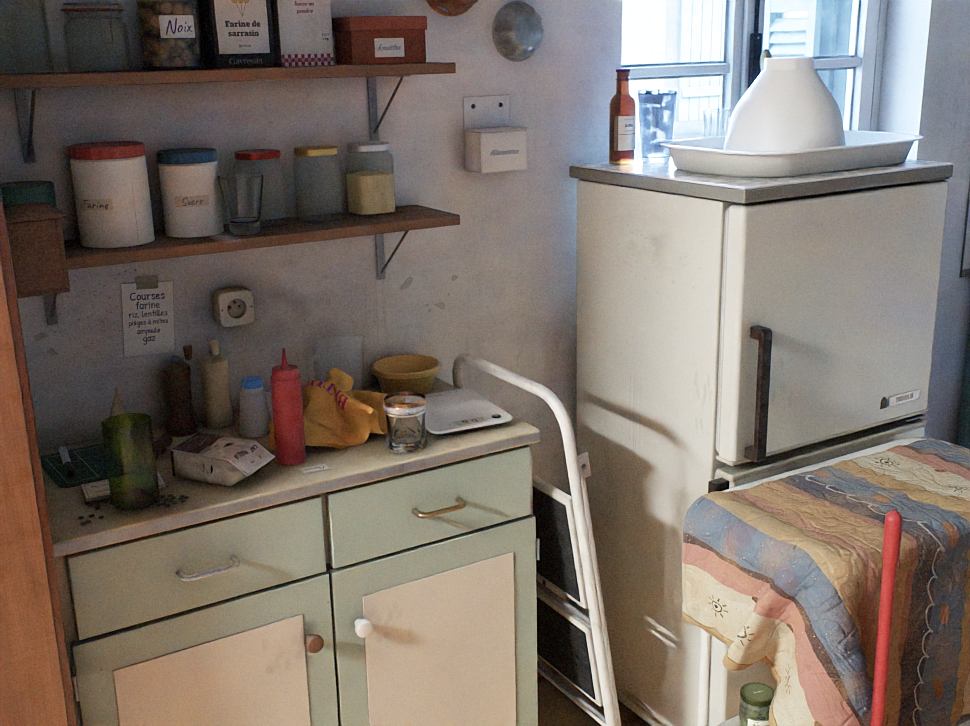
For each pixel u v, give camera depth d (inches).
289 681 75.15
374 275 90.66
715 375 84.41
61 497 71.02
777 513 78.06
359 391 83.51
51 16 73.85
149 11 73.05
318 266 87.89
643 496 94.83
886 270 88.36
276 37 79.96
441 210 92.53
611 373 95.93
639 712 100.83
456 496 79.00
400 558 77.70
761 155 82.18
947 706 79.49
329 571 75.43
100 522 67.10
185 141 80.24
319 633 75.63
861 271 86.85
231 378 86.24
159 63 73.90
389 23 80.85
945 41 120.07
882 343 90.19
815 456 89.05
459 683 82.98
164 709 70.76
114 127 77.49
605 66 97.82
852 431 90.74
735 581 76.50
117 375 81.57
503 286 97.54
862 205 85.15
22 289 63.01
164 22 73.07
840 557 70.97
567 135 97.40
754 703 83.52
